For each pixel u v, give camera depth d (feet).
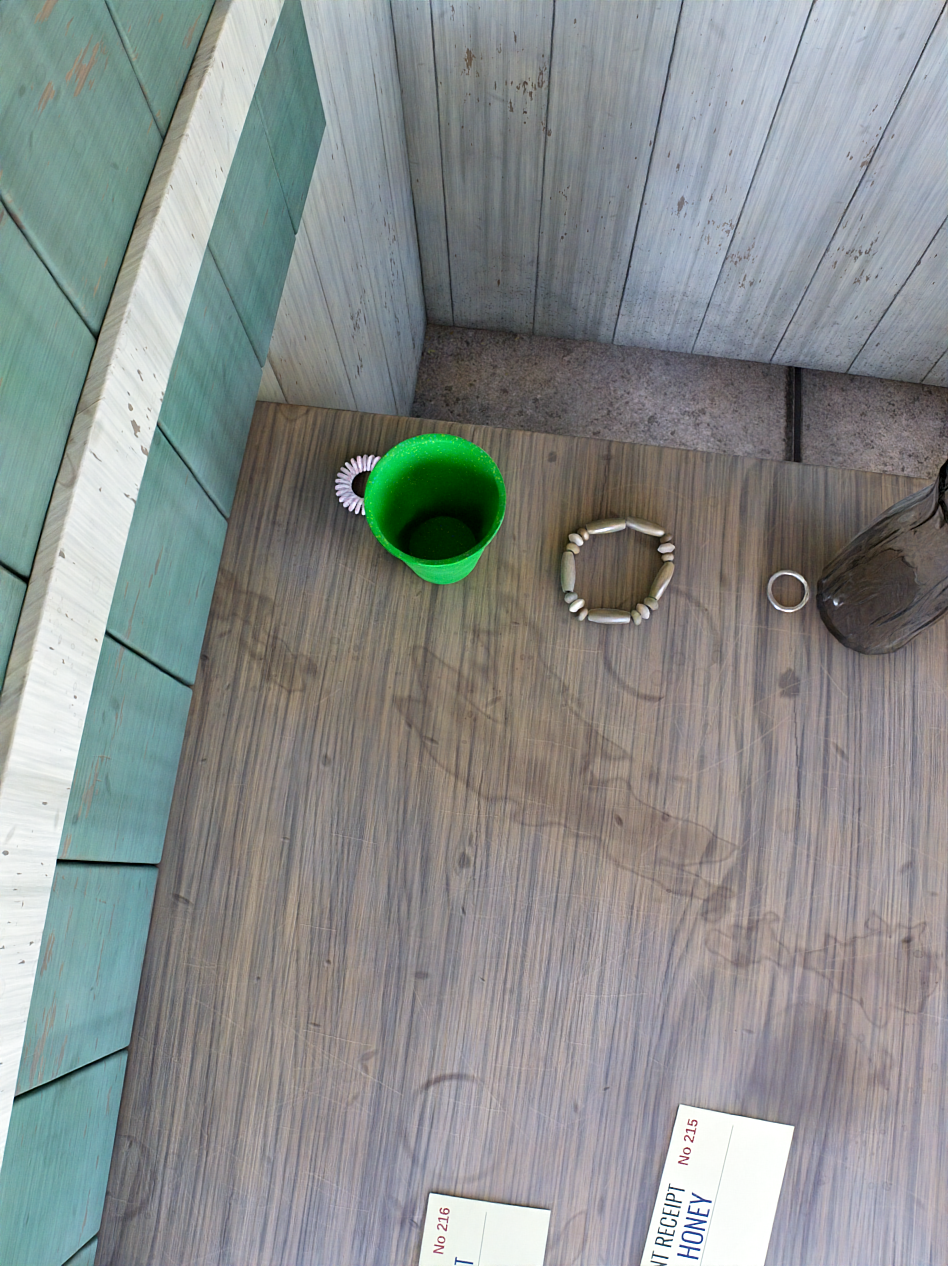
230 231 2.066
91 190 1.416
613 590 2.274
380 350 4.501
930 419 5.730
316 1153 1.854
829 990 1.958
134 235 1.574
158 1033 1.938
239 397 2.285
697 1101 1.885
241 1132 1.867
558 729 2.166
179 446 1.938
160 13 1.543
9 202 1.199
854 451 5.661
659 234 4.844
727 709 2.176
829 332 5.440
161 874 2.057
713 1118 1.867
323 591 2.280
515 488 2.363
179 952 1.999
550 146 4.349
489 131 4.306
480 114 4.210
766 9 3.448
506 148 4.400
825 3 3.372
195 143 1.694
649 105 4.020
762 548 2.305
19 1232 1.422
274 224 2.375
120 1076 1.860
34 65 1.194
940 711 2.164
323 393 3.477
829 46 3.560
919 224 4.448
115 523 1.574
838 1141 1.845
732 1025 1.939
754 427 5.715
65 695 1.444
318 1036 1.940
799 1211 1.797
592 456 2.390
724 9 3.481
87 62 1.333
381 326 4.450
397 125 4.190
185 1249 1.779
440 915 2.029
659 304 5.433
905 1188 1.806
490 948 2.004
